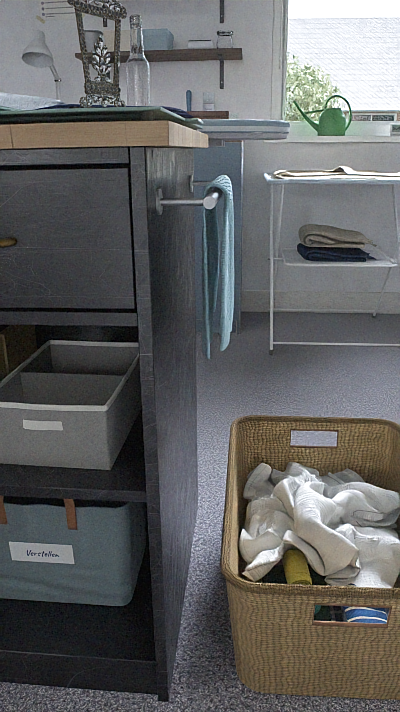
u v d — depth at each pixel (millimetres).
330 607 1063
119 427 862
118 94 663
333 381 2164
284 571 1040
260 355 2445
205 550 1257
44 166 1155
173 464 909
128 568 964
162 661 872
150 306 671
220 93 2741
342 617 1040
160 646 861
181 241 957
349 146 2776
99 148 613
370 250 2721
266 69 2686
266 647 864
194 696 913
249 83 2714
